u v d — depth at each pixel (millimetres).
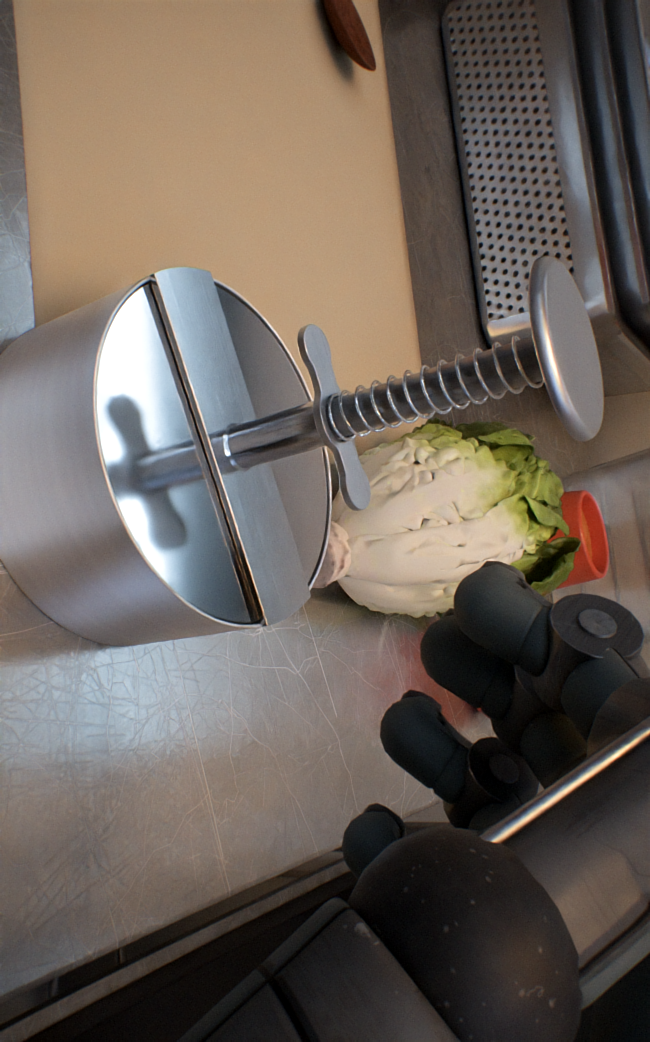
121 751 262
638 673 149
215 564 240
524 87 605
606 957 92
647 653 801
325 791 349
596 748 115
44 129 285
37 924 229
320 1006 84
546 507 413
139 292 234
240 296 274
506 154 611
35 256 271
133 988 578
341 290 445
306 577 278
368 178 500
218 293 266
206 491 242
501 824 98
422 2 639
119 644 265
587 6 582
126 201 313
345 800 360
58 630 251
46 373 226
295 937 94
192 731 290
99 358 215
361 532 347
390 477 357
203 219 352
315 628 365
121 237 307
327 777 352
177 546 228
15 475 226
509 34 616
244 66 403
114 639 257
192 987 672
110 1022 604
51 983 1017
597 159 569
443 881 90
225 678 309
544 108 594
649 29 735
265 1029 84
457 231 617
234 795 302
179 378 242
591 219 566
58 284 277
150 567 217
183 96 356
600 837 98
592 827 99
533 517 381
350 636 389
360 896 95
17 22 285
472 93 632
